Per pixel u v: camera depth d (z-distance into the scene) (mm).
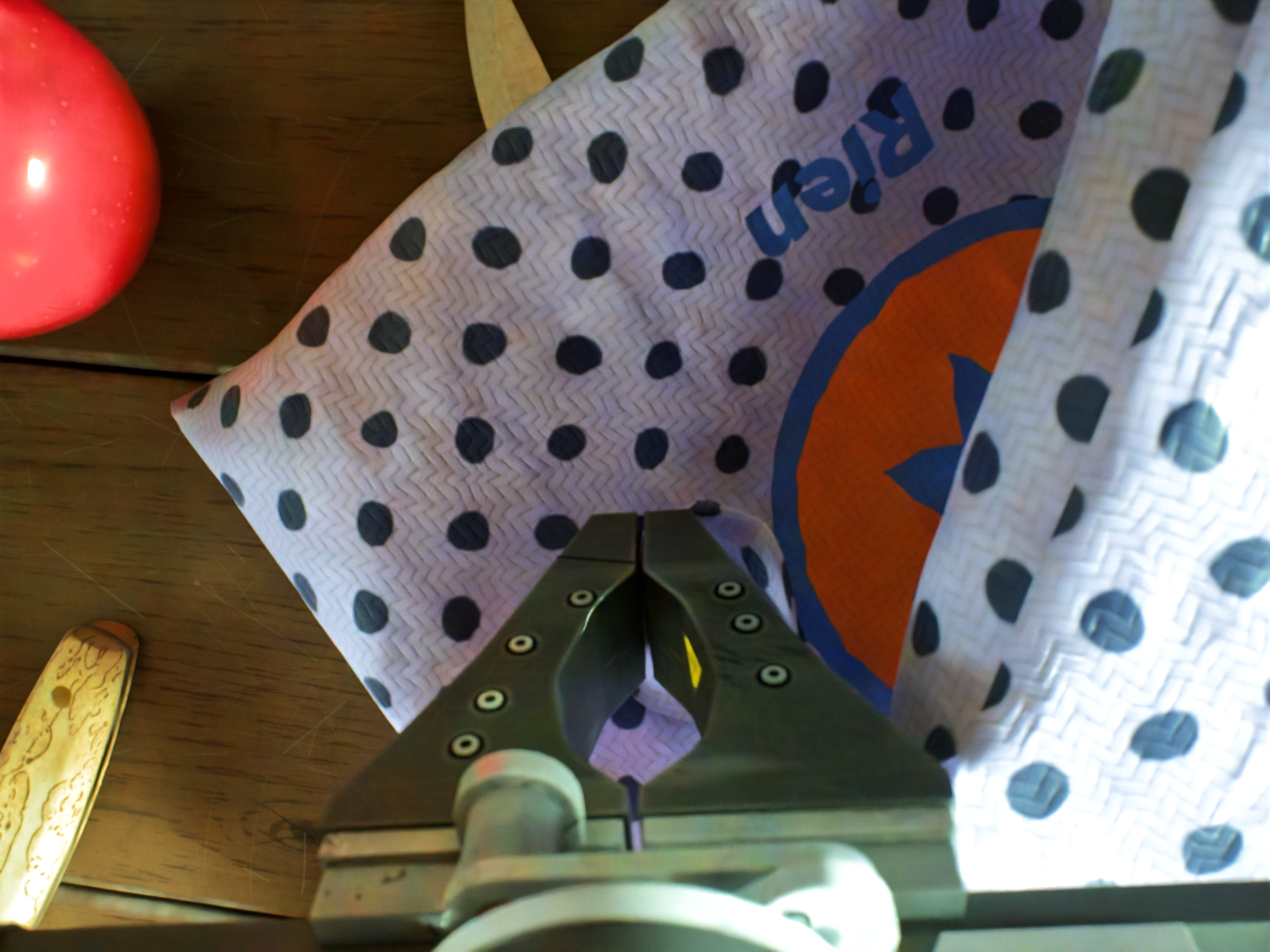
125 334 286
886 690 258
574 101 215
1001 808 162
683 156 218
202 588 293
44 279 223
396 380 225
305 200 275
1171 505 149
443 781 151
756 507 251
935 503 252
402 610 233
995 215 246
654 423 240
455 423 227
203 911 308
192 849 304
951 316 250
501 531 235
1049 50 237
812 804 142
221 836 302
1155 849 163
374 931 137
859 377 249
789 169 226
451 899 123
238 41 272
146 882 307
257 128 274
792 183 228
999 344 249
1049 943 130
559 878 121
